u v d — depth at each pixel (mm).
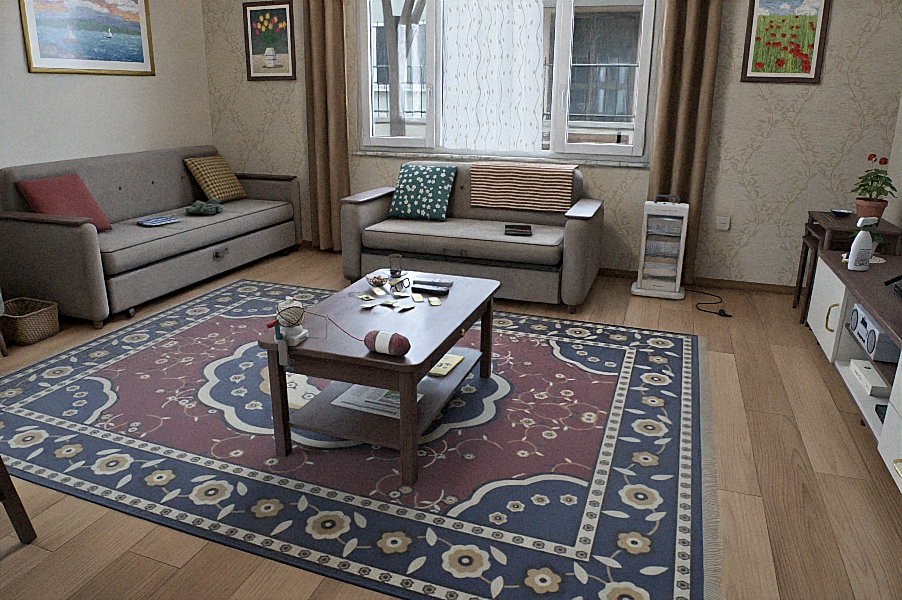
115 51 4301
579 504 1976
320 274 4533
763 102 3897
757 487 2062
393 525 1871
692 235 4149
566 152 4409
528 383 2822
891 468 1950
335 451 2263
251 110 5155
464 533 1840
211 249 4164
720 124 4017
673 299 4037
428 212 4197
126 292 3521
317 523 1875
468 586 1634
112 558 1708
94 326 3419
